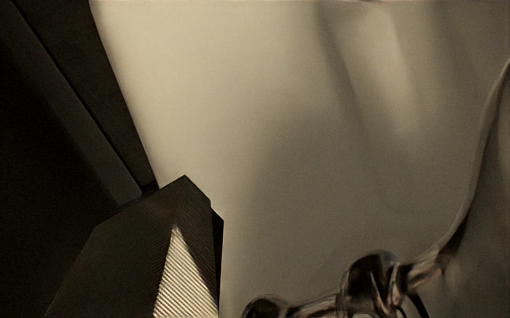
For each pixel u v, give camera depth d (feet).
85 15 0.866
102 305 0.215
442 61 0.634
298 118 0.693
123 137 0.915
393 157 0.674
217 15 0.649
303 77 0.685
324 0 0.650
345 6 0.643
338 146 0.702
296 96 0.688
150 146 0.654
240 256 0.692
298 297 0.716
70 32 0.883
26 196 0.912
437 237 0.694
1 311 0.876
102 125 0.919
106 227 0.250
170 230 0.225
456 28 0.613
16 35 0.911
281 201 0.699
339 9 0.646
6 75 0.918
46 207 0.918
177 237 0.224
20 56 0.921
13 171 0.909
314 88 0.687
